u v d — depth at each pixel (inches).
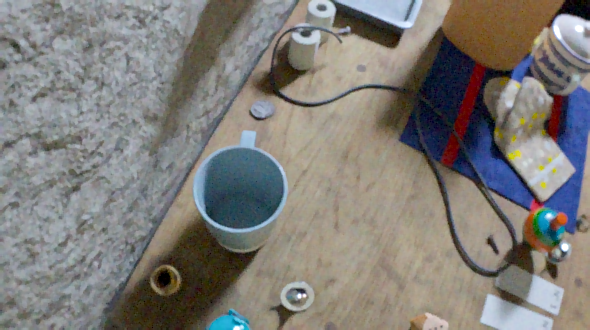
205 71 16.53
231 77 19.37
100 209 12.76
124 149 13.01
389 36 23.16
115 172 12.88
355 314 16.81
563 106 22.51
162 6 11.51
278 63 21.58
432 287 17.54
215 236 15.53
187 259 17.07
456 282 17.72
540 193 19.61
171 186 18.05
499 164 20.31
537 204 19.60
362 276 17.49
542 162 20.42
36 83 8.10
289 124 20.15
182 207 17.97
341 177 19.27
